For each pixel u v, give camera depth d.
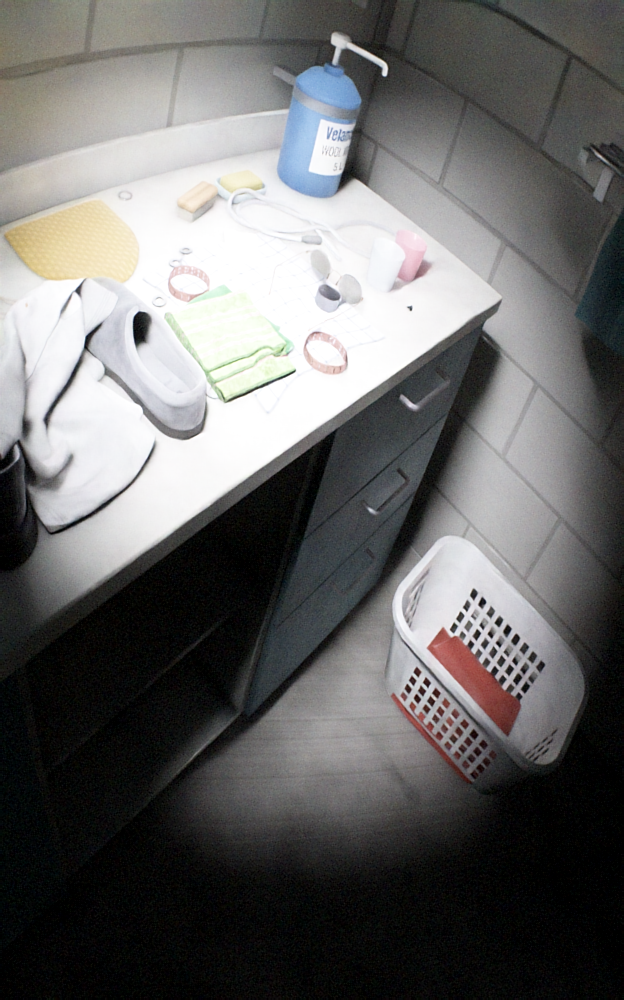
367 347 1.024
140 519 0.695
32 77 0.859
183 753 1.369
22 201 0.963
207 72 1.159
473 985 1.298
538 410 1.629
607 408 1.483
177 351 0.801
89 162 1.038
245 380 0.866
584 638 1.743
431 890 1.434
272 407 0.867
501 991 1.299
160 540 0.691
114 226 1.020
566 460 1.616
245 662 1.363
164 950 1.185
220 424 0.820
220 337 0.883
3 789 0.700
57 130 0.962
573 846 1.594
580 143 1.294
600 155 1.016
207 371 0.843
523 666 1.940
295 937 1.286
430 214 1.650
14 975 1.034
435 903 1.415
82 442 0.716
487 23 1.329
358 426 1.049
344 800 1.527
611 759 1.794
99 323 0.782
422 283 1.221
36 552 0.627
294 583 1.215
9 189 0.926
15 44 0.796
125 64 0.996
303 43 1.320
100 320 0.778
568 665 1.661
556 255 1.445
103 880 1.235
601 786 1.741
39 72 0.864
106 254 0.964
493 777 1.545
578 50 1.205
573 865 1.557
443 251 1.350
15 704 0.634
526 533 1.779
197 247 1.063
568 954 1.387
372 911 1.368
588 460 1.569
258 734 1.571
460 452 1.851
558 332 1.513
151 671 1.048
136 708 1.397
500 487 1.793
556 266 1.455
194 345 0.862
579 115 1.269
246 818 1.430
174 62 1.081
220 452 0.791
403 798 1.572
